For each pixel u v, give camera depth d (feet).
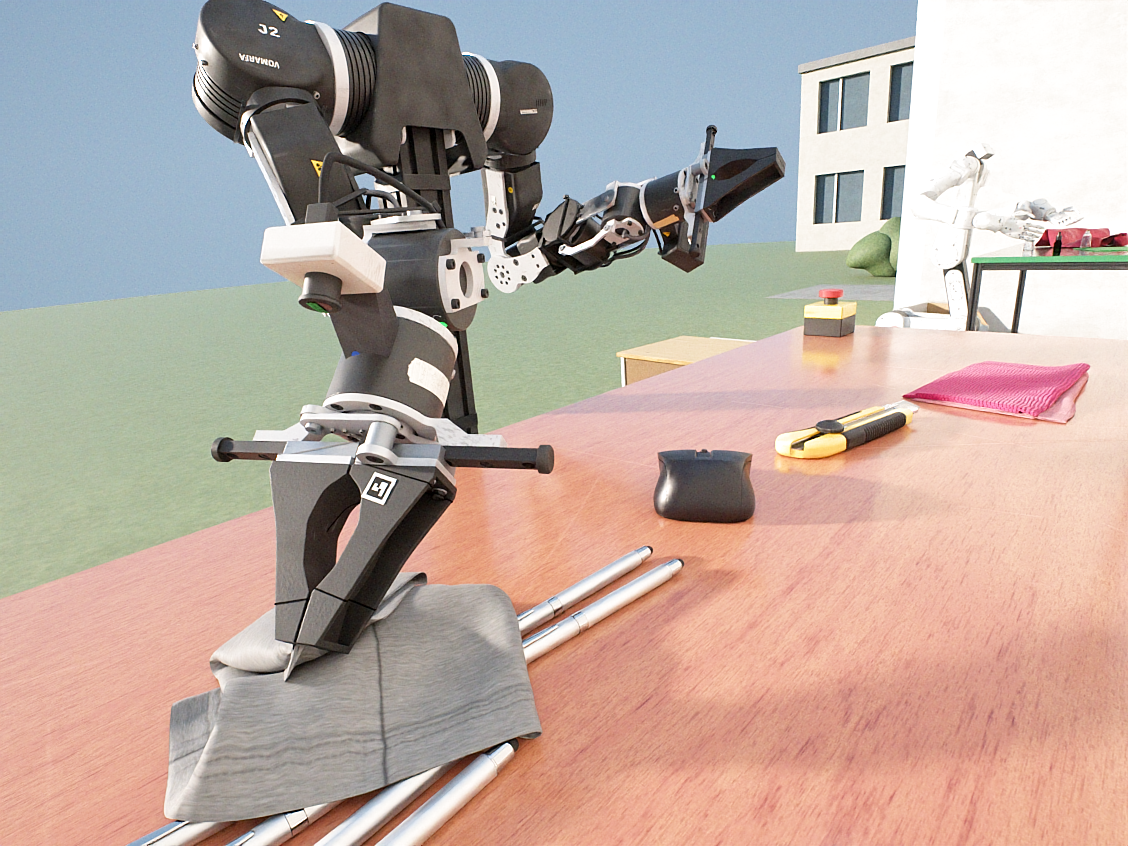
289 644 0.777
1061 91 13.204
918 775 0.675
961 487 1.391
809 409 2.071
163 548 1.379
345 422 0.865
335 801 0.680
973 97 14.408
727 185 2.020
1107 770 0.655
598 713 0.807
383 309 0.865
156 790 0.726
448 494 0.889
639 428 2.002
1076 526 1.178
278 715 0.709
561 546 1.262
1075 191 13.504
